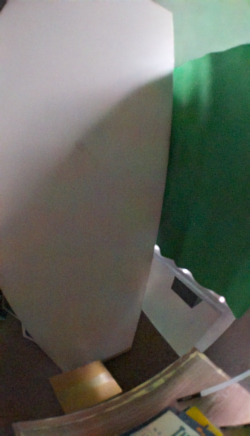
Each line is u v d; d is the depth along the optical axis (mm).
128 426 117
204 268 372
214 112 266
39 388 429
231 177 276
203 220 376
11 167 200
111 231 357
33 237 264
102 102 232
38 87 164
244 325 842
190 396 139
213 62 202
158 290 1015
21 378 446
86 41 151
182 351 580
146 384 216
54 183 251
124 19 140
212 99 255
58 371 568
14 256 253
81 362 563
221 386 123
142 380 574
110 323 517
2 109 150
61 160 242
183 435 61
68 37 131
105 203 321
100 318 471
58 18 92
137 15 139
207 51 598
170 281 1104
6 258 244
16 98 155
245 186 251
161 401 172
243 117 208
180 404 158
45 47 126
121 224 364
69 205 282
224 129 266
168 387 204
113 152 286
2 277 249
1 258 238
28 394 368
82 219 307
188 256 432
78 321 420
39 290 309
